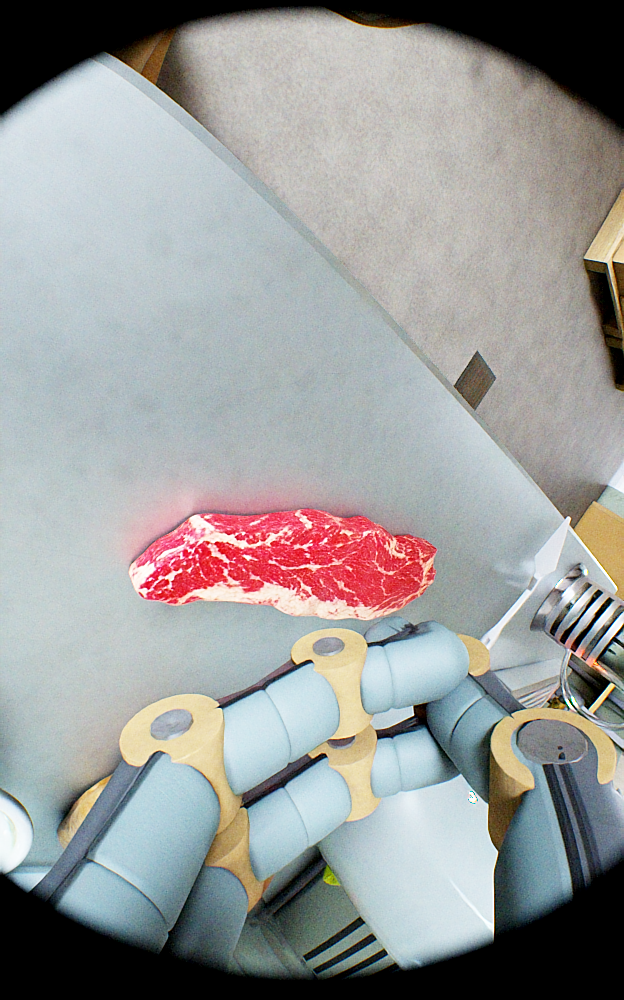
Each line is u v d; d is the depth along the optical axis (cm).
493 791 5.4
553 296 163.4
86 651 11.8
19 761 12.4
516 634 40.0
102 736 14.0
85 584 10.7
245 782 5.6
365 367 12.4
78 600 10.8
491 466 19.8
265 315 9.9
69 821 14.3
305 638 7.7
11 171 5.9
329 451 13.3
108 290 7.8
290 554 13.0
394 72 85.3
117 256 7.6
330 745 7.4
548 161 125.2
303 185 89.6
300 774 6.8
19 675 10.8
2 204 6.1
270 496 12.8
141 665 13.3
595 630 36.5
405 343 12.8
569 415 226.8
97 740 13.9
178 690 15.0
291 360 10.9
